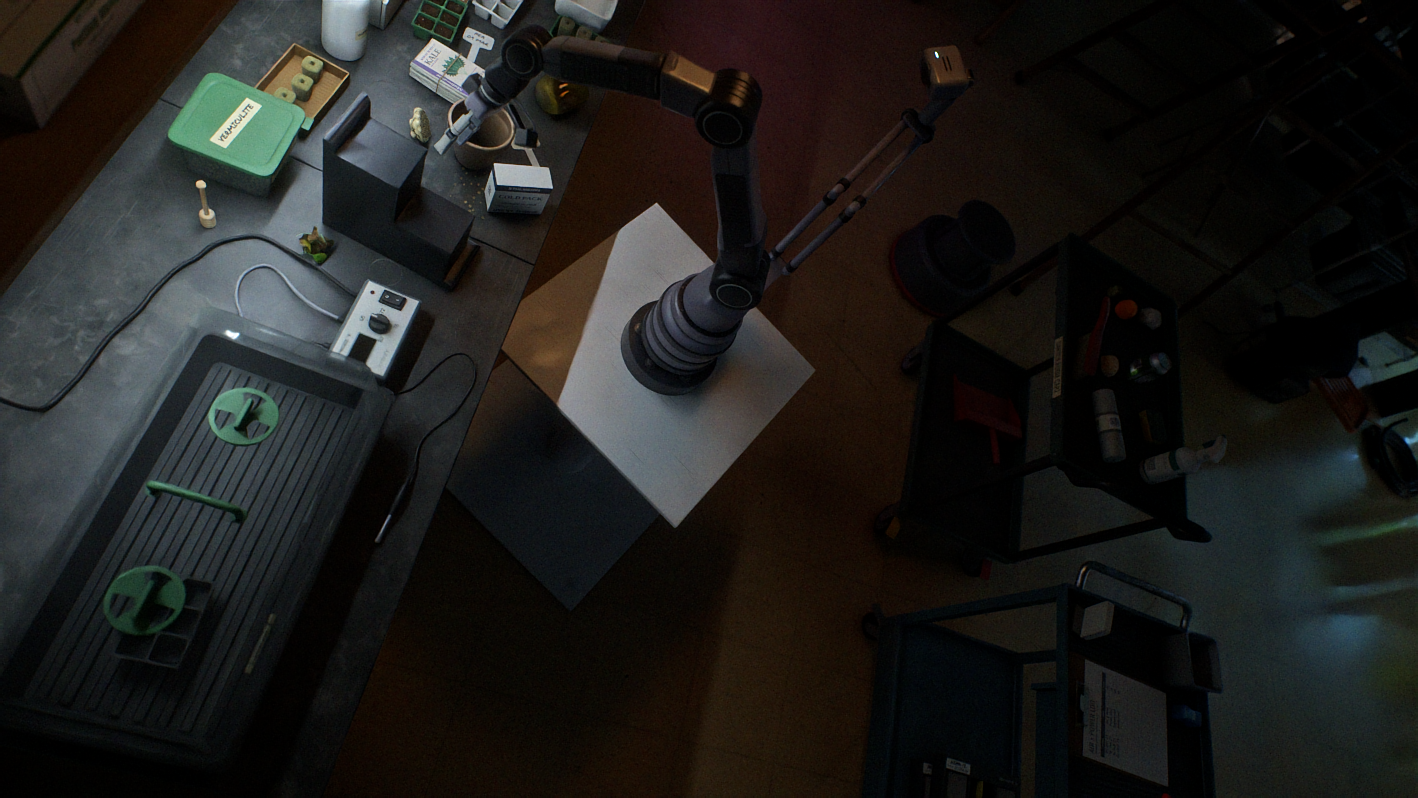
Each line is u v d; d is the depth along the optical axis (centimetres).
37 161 68.5
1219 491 369.4
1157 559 330.6
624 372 158.5
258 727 98.9
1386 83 516.7
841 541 259.9
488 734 191.3
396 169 112.8
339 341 117.1
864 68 360.9
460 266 132.9
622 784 201.2
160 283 111.7
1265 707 328.6
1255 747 316.7
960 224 293.0
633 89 102.8
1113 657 184.1
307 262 122.0
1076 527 314.6
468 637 197.3
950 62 138.2
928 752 222.9
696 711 217.1
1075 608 183.3
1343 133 517.3
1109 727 175.1
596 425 151.4
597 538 220.8
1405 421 461.7
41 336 103.2
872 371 294.1
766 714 226.1
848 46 361.5
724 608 232.1
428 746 184.5
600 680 208.3
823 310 293.9
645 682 213.6
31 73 65.4
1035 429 324.6
